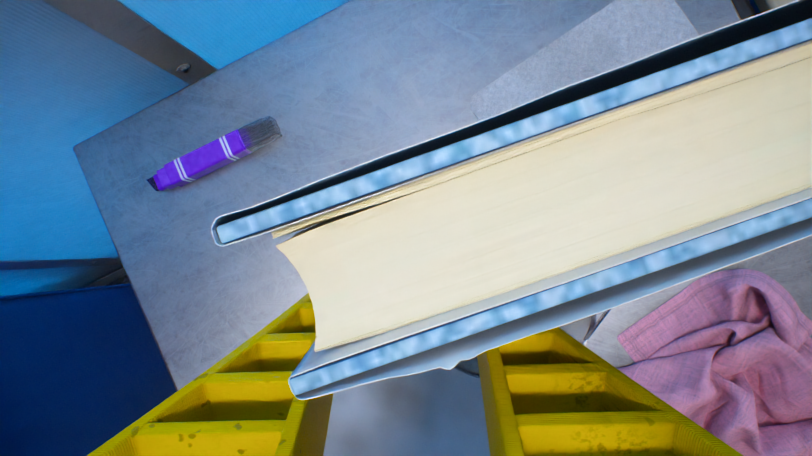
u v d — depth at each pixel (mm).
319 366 81
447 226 83
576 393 103
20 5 514
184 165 607
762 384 542
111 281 1660
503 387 98
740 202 80
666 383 541
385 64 608
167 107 636
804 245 556
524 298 78
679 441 88
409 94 605
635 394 95
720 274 555
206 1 628
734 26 78
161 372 1295
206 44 710
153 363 1285
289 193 78
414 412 591
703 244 77
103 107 744
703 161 80
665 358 552
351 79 612
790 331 512
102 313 1200
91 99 713
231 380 105
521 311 78
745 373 556
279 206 79
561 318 79
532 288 80
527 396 104
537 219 82
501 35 595
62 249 1213
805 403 514
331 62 615
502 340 79
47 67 614
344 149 611
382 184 78
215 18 666
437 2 604
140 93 751
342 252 84
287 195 80
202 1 625
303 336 118
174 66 720
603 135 80
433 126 601
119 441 90
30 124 706
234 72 628
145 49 658
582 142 80
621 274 77
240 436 91
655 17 575
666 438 90
